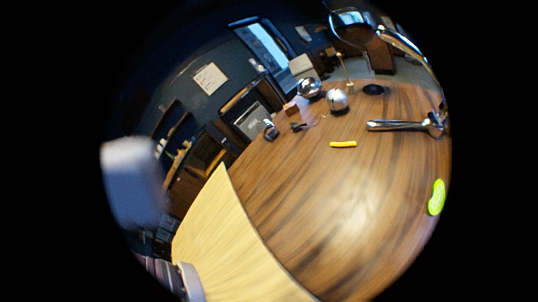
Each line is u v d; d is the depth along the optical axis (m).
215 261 0.119
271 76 1.804
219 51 1.156
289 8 1.207
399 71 0.764
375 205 0.078
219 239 0.157
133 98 0.484
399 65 0.788
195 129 1.400
